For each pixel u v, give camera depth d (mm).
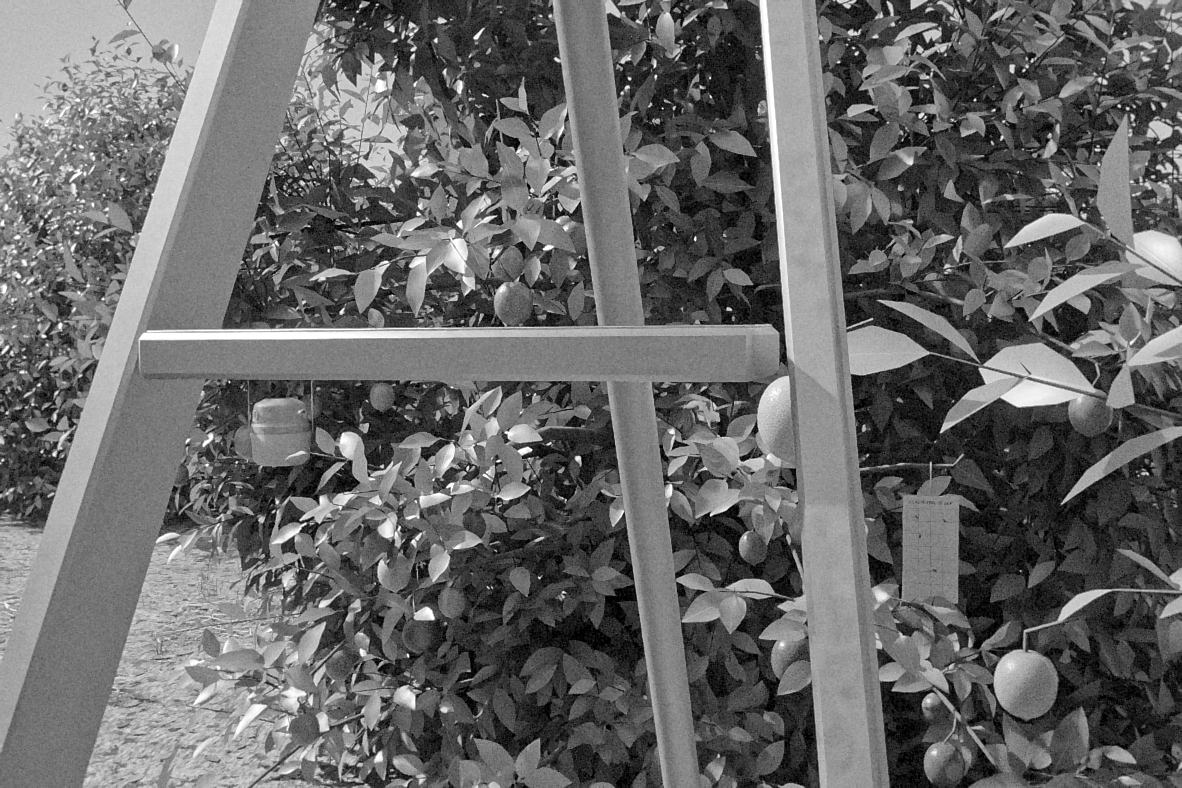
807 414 455
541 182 2111
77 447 555
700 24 3038
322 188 3153
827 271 471
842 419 451
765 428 901
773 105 500
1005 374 943
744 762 2740
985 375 967
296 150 3380
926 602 1769
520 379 489
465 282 1934
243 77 615
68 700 548
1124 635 2445
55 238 7571
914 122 2504
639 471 846
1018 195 2440
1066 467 2410
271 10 630
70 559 540
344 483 3394
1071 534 2460
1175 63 2261
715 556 2887
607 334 475
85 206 7708
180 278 587
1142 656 2927
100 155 7740
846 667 423
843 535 437
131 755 3709
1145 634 2430
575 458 3175
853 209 2521
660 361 468
